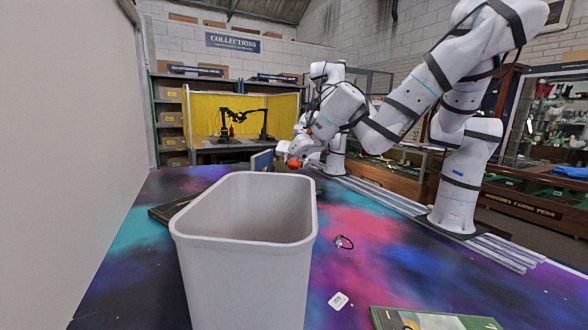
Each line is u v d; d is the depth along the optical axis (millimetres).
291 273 273
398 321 467
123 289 545
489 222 2639
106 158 729
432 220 874
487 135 729
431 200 1995
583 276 648
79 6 612
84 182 567
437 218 859
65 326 444
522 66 2684
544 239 2312
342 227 868
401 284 591
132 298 521
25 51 387
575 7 2475
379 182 2513
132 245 715
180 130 4275
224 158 3557
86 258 549
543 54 2720
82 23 623
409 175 2194
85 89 611
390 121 632
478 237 797
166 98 3675
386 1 4718
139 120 1281
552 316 511
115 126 844
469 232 803
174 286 559
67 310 455
